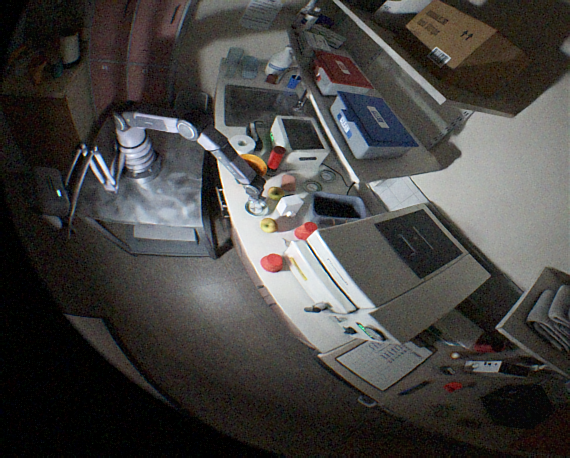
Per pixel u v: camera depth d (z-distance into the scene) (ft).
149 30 1.455
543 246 2.182
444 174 2.843
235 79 3.495
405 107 3.207
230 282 2.371
